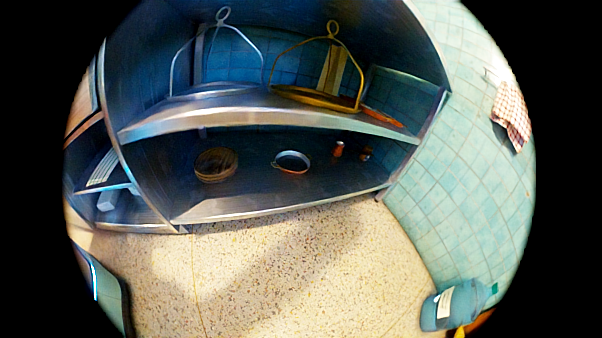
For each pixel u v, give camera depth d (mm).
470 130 256
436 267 407
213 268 380
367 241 614
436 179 495
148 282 189
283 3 181
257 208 426
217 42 368
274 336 236
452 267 299
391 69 599
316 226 640
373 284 433
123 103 79
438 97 347
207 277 344
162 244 349
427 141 525
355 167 747
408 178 676
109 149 185
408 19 88
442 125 413
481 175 224
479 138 212
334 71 488
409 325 216
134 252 232
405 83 550
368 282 442
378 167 824
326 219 682
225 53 433
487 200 181
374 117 452
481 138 200
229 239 494
